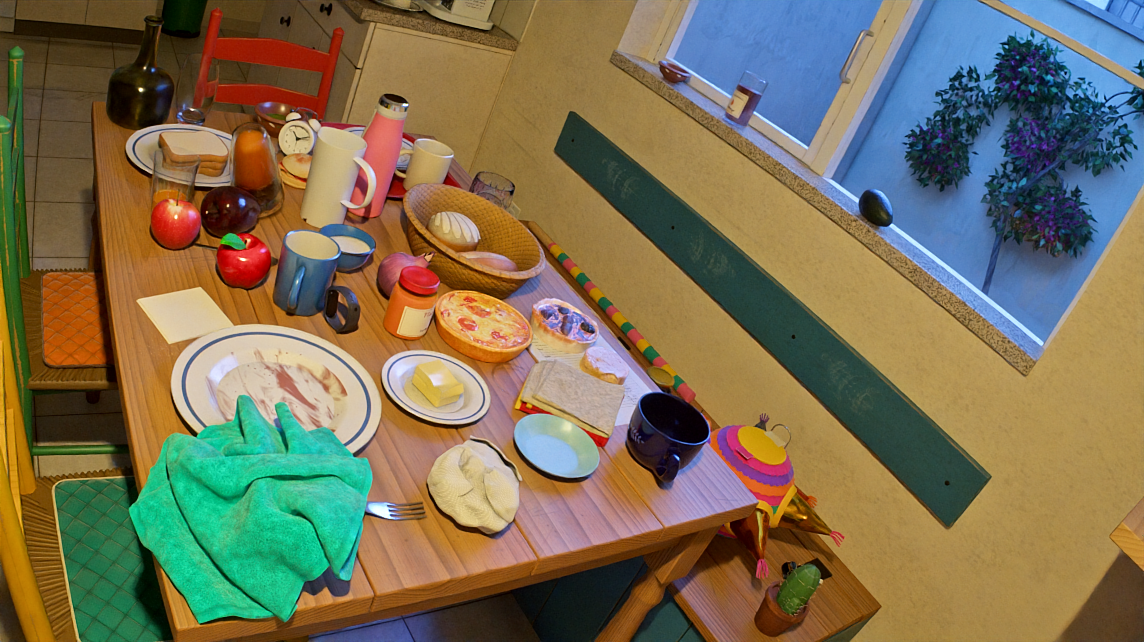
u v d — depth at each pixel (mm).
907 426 1417
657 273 1978
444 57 2337
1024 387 1254
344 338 1059
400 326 1095
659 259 1972
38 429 1552
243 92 1741
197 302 988
